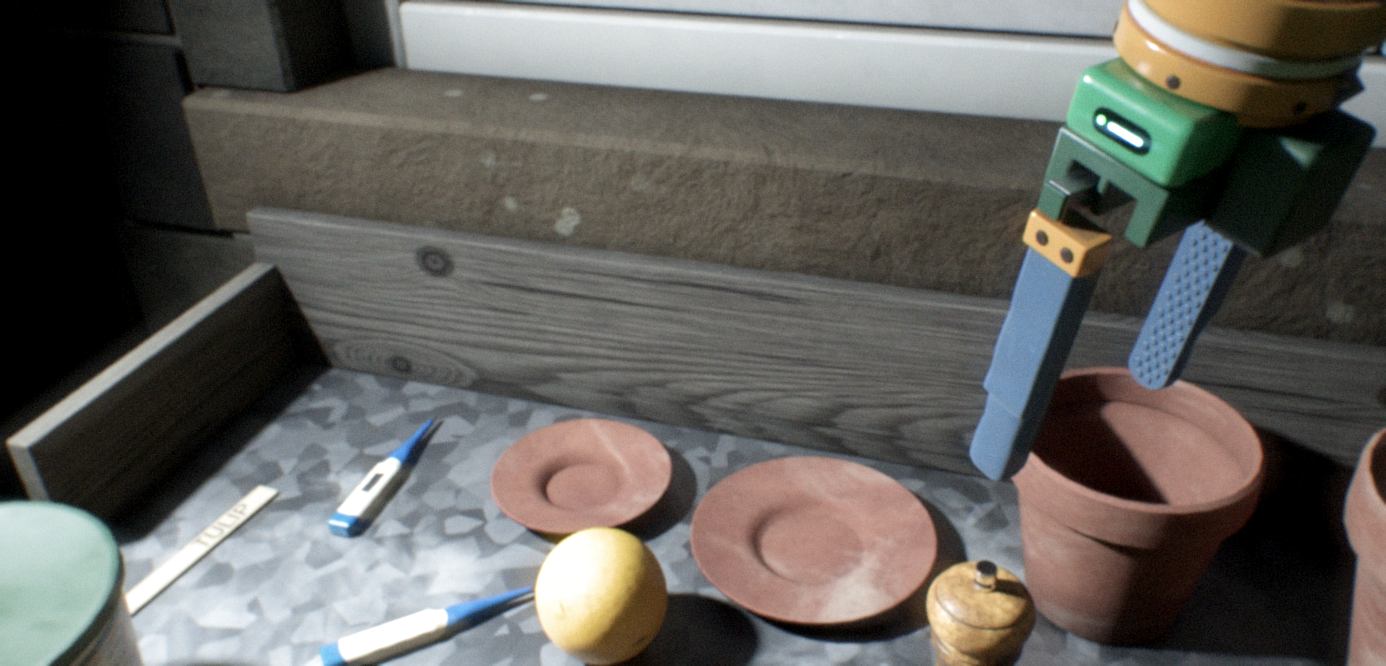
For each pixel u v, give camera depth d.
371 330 0.864
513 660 0.627
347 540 0.718
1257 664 0.609
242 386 0.841
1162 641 0.625
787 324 0.741
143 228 0.957
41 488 0.682
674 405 0.807
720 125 0.748
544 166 0.756
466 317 0.827
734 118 0.759
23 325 1.063
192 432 0.797
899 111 0.761
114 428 0.727
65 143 0.923
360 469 0.781
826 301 0.723
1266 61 0.283
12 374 1.110
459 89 0.827
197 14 0.817
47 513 0.564
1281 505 0.694
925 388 0.733
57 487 0.689
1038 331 0.342
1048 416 0.652
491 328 0.824
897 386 0.739
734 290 0.741
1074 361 0.689
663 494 0.722
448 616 0.644
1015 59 0.732
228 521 0.732
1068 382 0.649
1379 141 0.688
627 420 0.822
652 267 0.753
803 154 0.701
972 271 0.696
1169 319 0.411
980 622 0.489
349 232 0.821
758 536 0.698
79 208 0.956
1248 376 0.659
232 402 0.833
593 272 0.770
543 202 0.771
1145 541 0.554
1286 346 0.644
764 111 0.769
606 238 0.770
